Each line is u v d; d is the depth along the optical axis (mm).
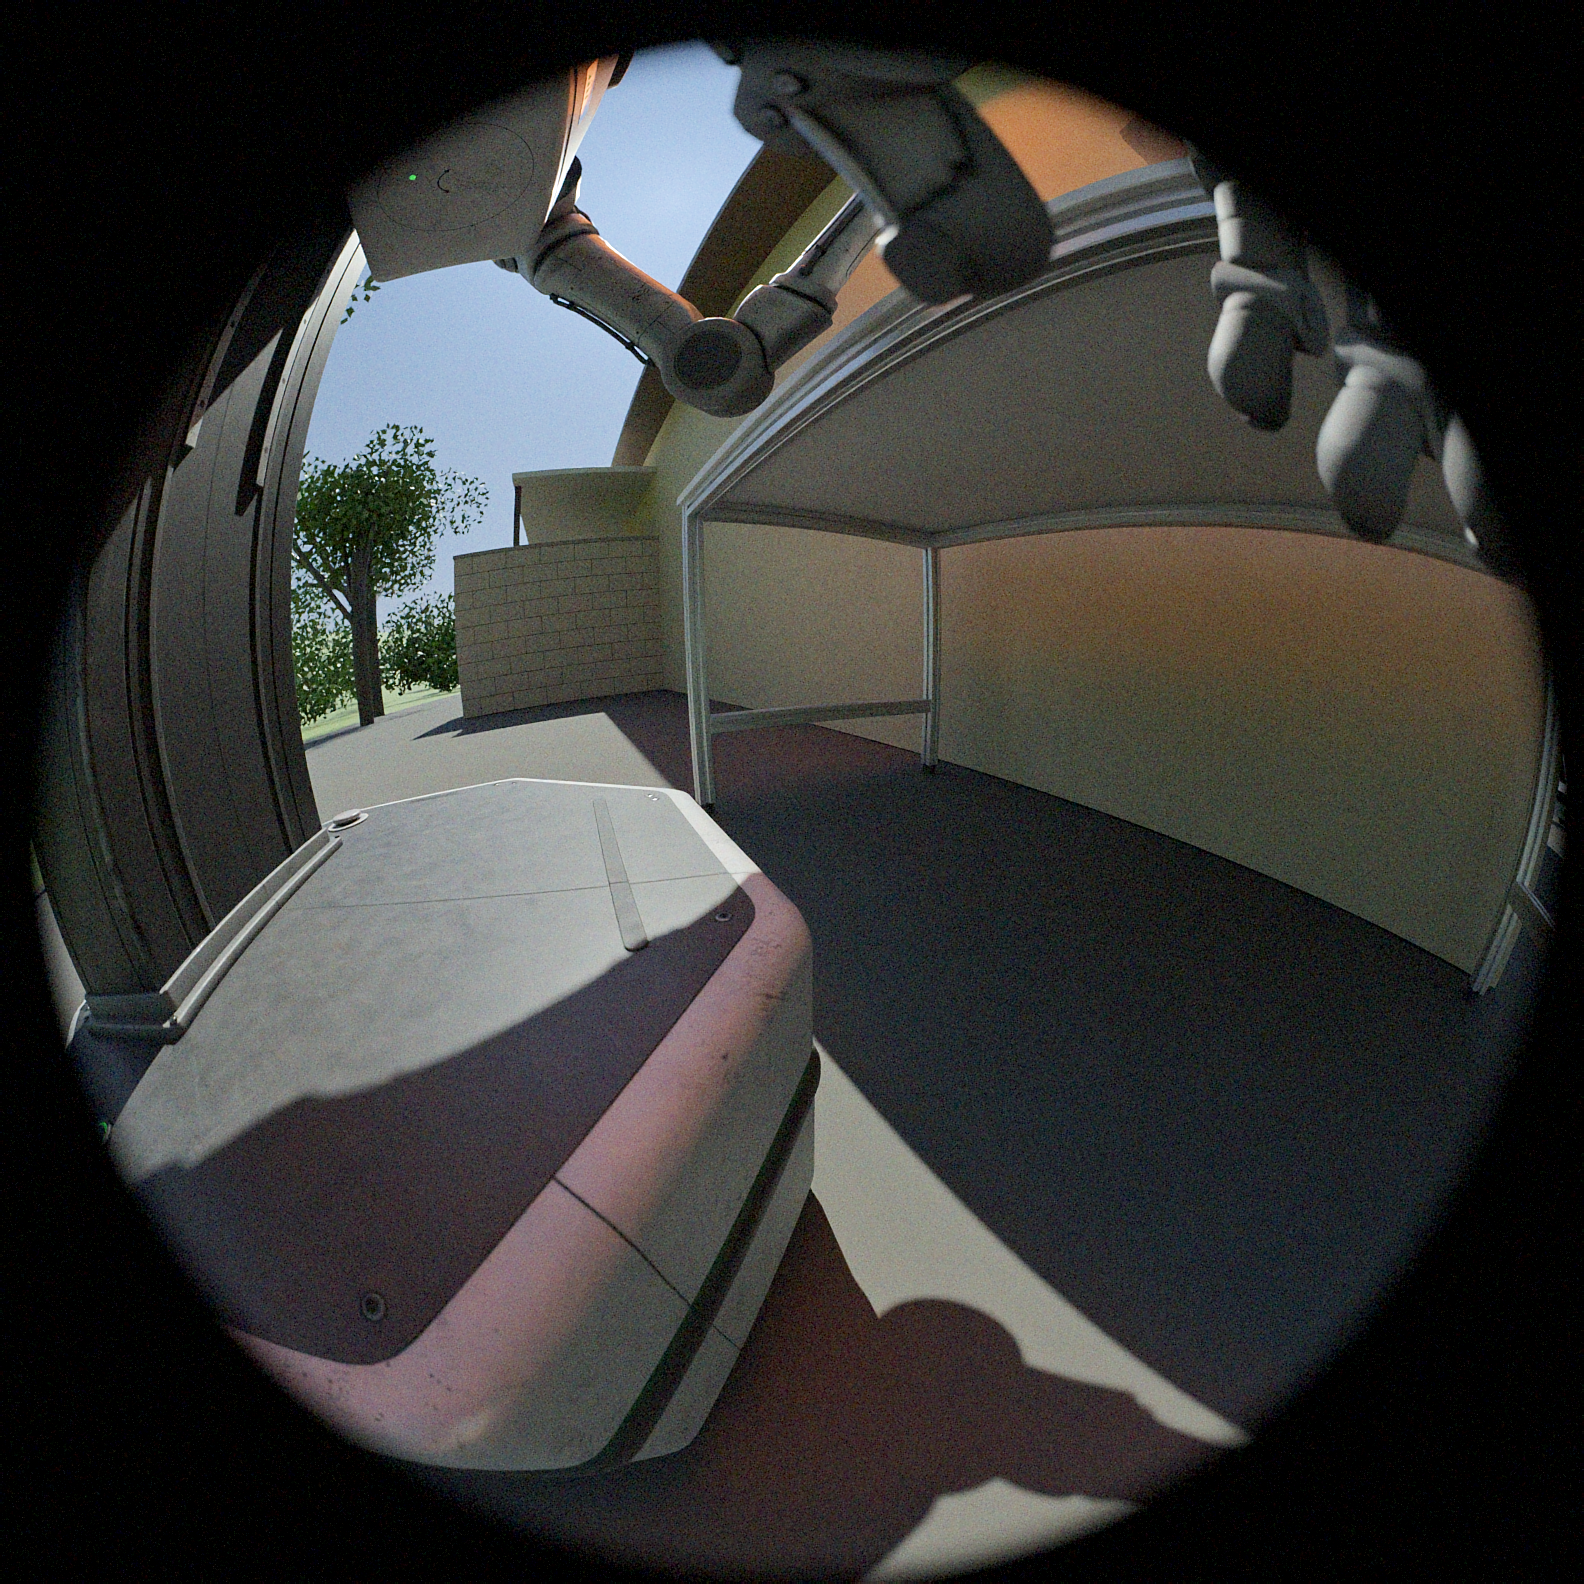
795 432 495
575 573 4416
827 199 979
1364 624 345
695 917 190
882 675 1749
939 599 1236
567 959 159
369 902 184
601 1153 86
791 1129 182
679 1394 77
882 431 545
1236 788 691
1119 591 851
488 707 4387
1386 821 367
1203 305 112
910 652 1581
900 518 1021
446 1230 54
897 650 1640
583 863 240
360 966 135
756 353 291
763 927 185
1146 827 917
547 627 4461
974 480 708
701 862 241
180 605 65
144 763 55
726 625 3153
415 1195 59
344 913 170
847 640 1908
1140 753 904
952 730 1477
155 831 63
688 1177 96
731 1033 133
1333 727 462
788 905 206
